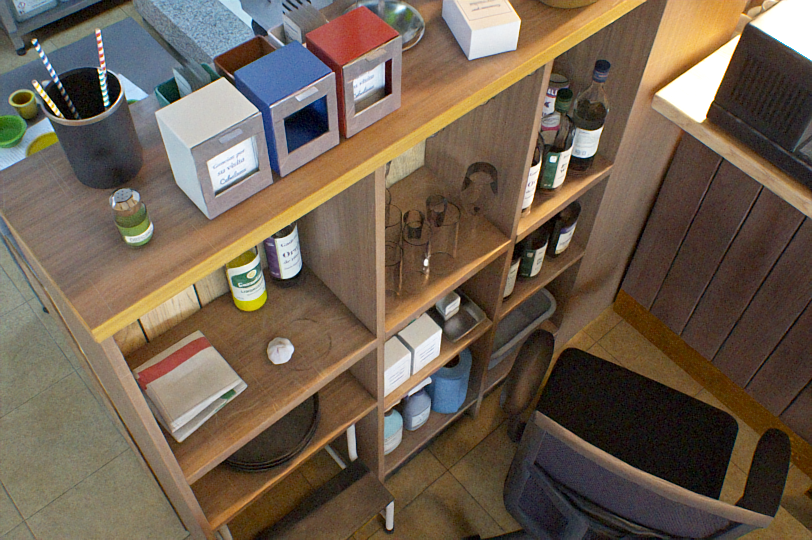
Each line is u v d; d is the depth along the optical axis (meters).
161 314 1.592
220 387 1.538
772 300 2.170
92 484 2.370
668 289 2.477
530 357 1.938
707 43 1.858
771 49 1.525
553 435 1.441
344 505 2.105
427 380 2.171
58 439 2.446
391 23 1.371
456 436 2.493
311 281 1.713
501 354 2.319
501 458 2.457
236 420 1.527
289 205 1.150
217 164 1.078
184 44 2.149
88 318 1.033
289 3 1.556
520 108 1.520
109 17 3.572
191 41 2.097
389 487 2.394
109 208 1.136
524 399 1.880
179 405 1.514
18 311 2.697
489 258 1.773
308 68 1.108
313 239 1.623
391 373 1.875
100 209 1.135
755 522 1.364
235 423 1.524
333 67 1.134
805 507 2.401
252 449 1.744
